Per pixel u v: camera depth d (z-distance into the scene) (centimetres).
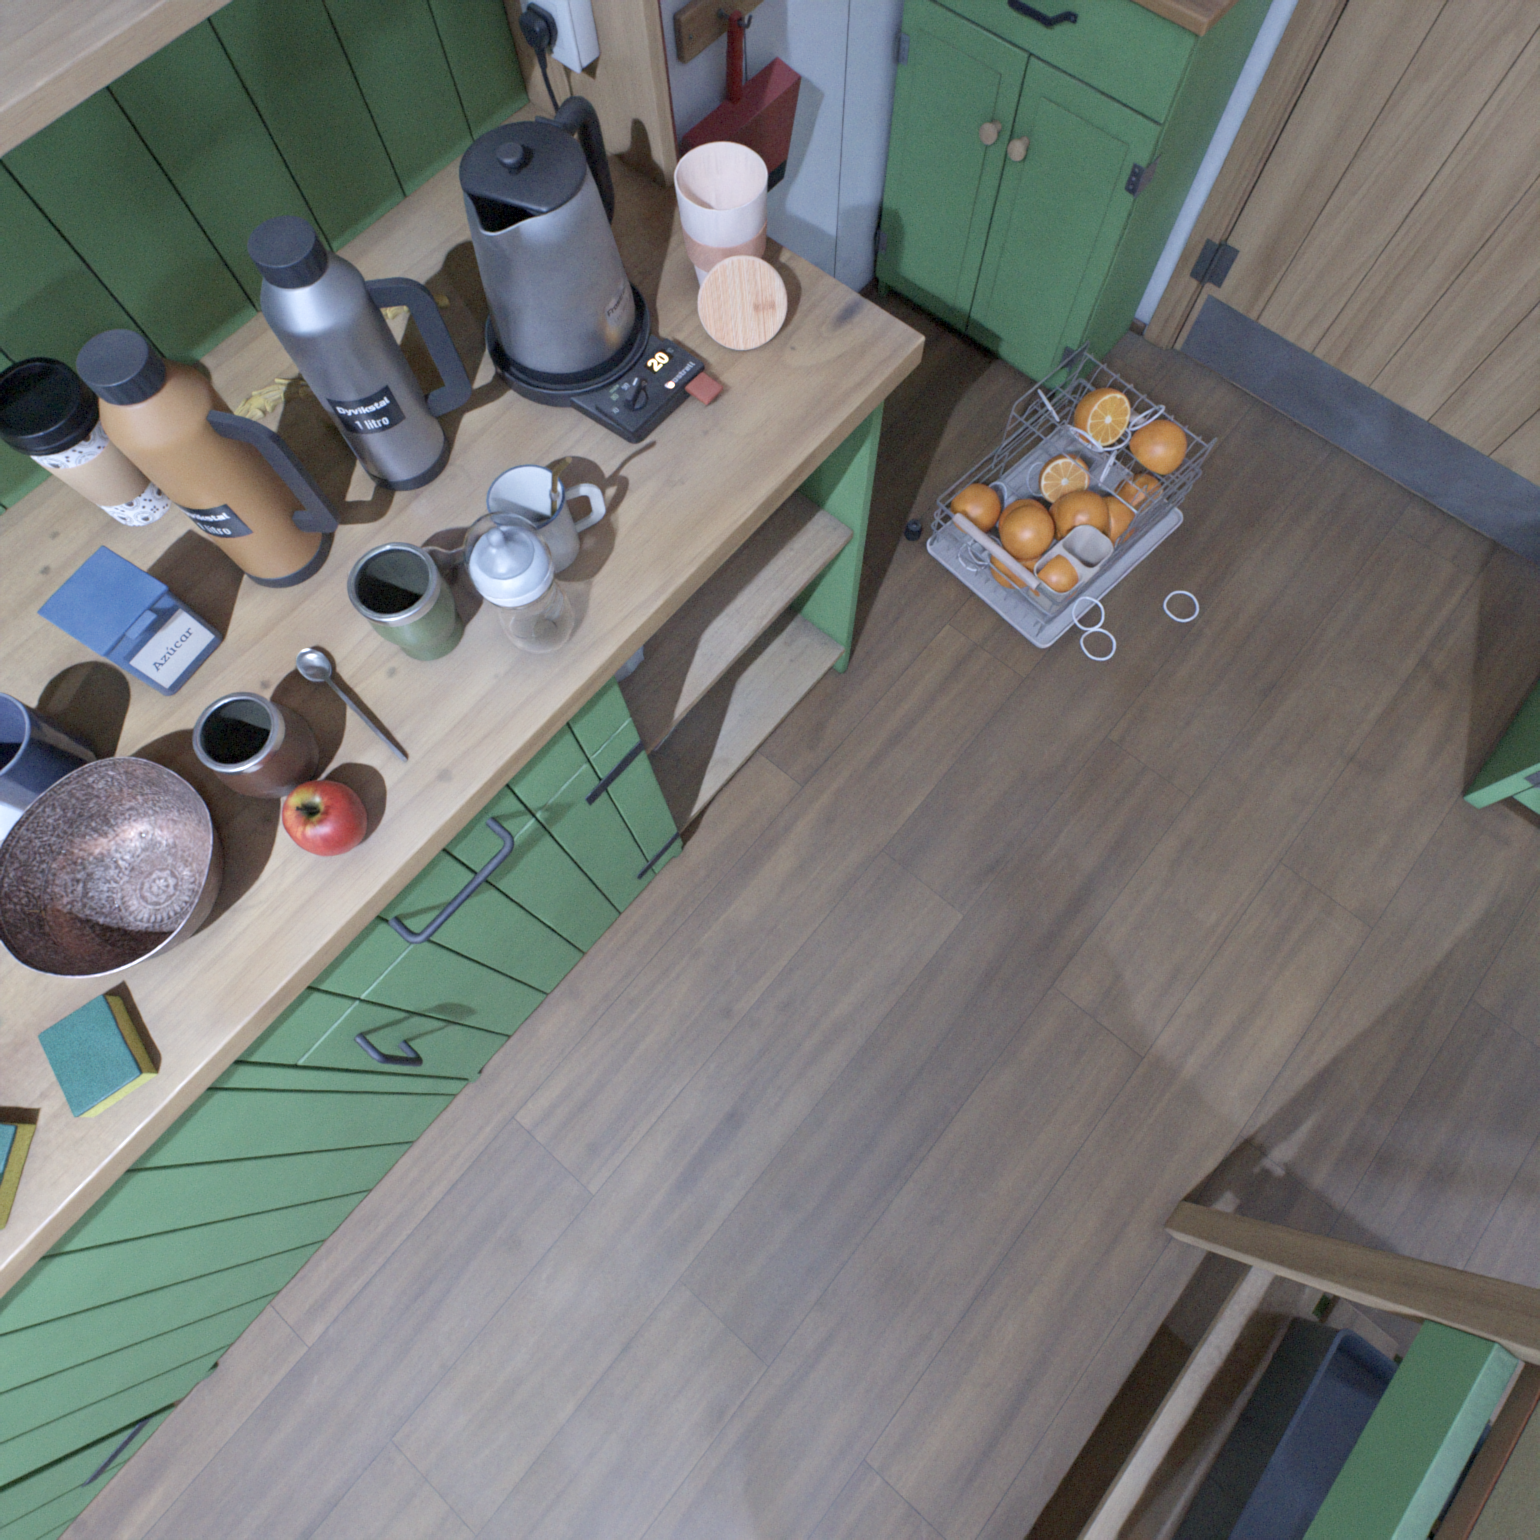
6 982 83.4
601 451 100.7
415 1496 146.7
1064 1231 157.7
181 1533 145.5
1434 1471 80.4
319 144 100.5
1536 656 190.4
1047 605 183.6
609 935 174.2
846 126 174.9
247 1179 109.6
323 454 100.9
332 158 102.6
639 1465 147.7
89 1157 78.7
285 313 78.4
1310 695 188.2
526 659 93.0
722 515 98.0
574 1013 169.8
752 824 180.8
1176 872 177.0
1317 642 191.9
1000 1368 151.5
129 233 91.7
